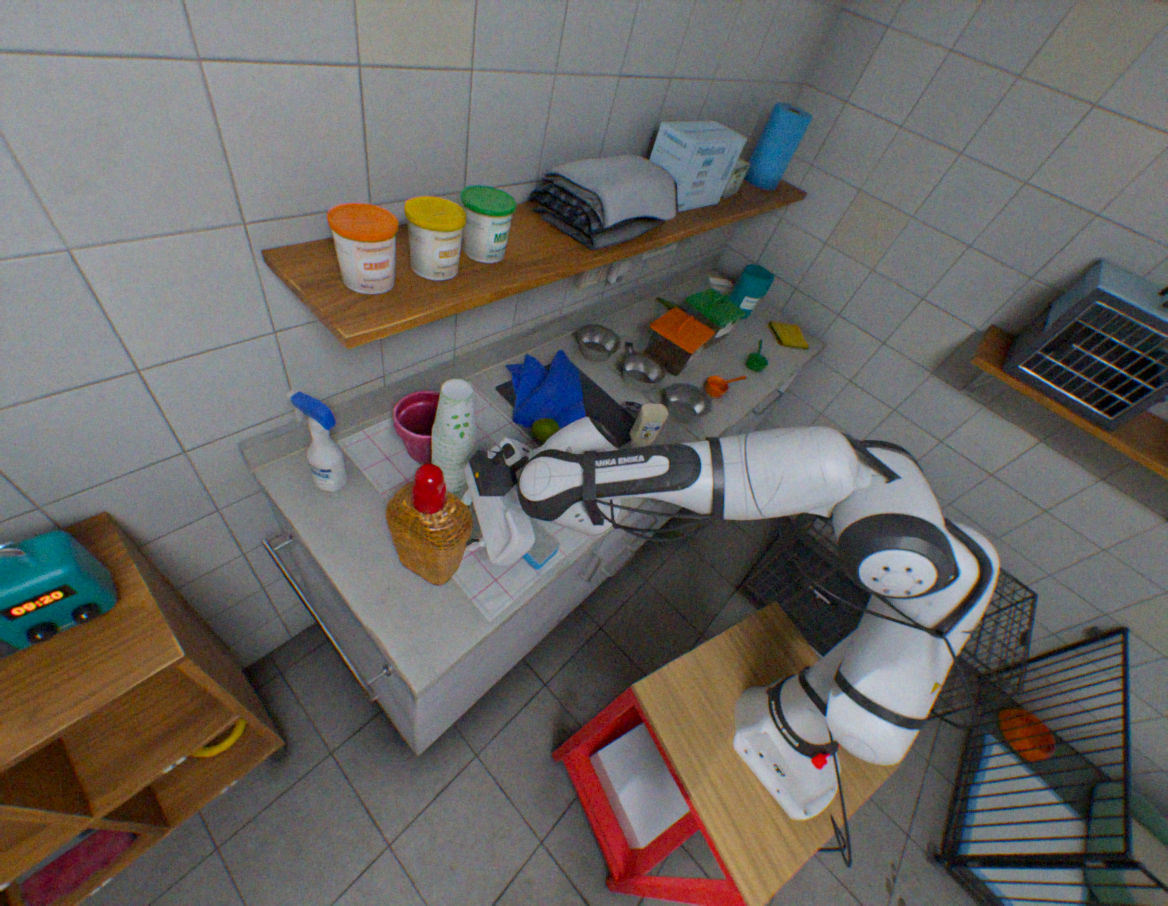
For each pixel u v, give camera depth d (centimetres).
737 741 92.9
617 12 93.7
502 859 138.0
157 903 117.6
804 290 197.1
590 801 139.5
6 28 46.0
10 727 63.9
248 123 63.9
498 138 93.0
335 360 99.5
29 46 47.6
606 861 134.6
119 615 74.9
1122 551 164.4
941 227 159.4
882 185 165.1
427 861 134.0
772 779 90.1
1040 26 128.0
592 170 99.4
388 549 96.1
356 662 139.3
